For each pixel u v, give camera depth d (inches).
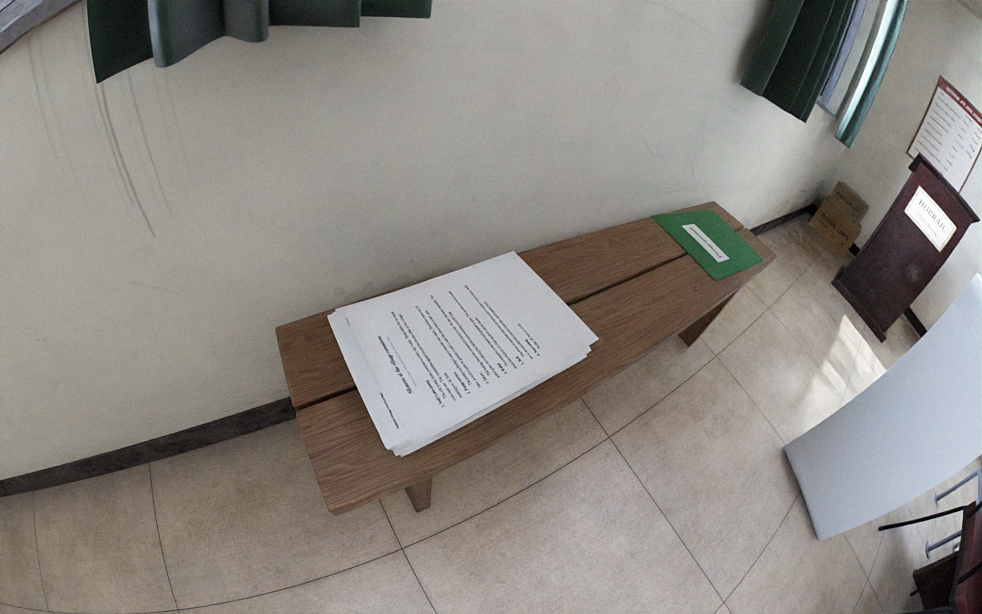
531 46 17.37
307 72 13.04
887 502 17.69
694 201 42.07
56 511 14.51
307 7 8.15
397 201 21.15
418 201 21.97
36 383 11.46
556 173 26.22
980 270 38.27
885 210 73.33
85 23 4.86
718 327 49.72
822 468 27.92
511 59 17.53
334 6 7.77
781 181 58.64
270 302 21.18
